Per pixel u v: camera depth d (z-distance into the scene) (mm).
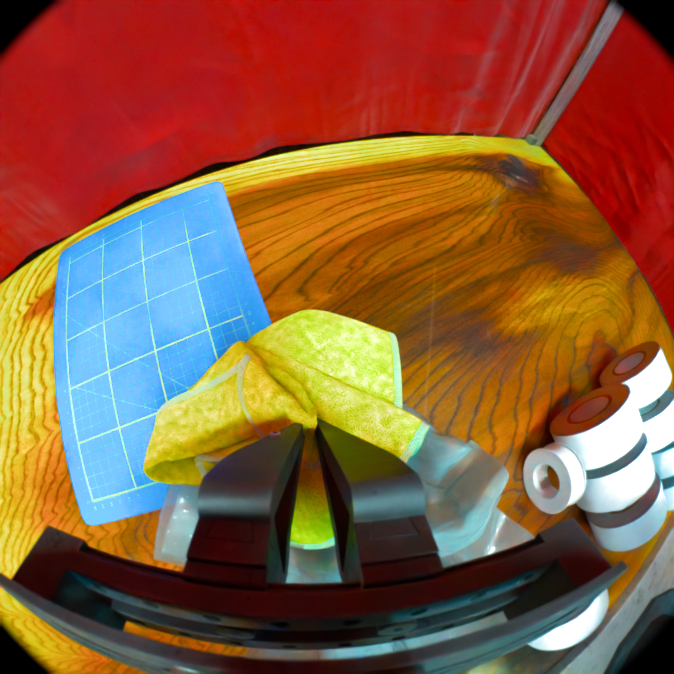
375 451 88
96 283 218
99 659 90
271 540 59
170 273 227
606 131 270
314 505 127
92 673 78
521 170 352
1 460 143
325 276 241
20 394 171
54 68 89
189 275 228
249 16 140
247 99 222
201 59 163
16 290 207
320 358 185
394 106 297
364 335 195
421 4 159
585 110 284
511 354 232
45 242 227
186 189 269
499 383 221
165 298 219
